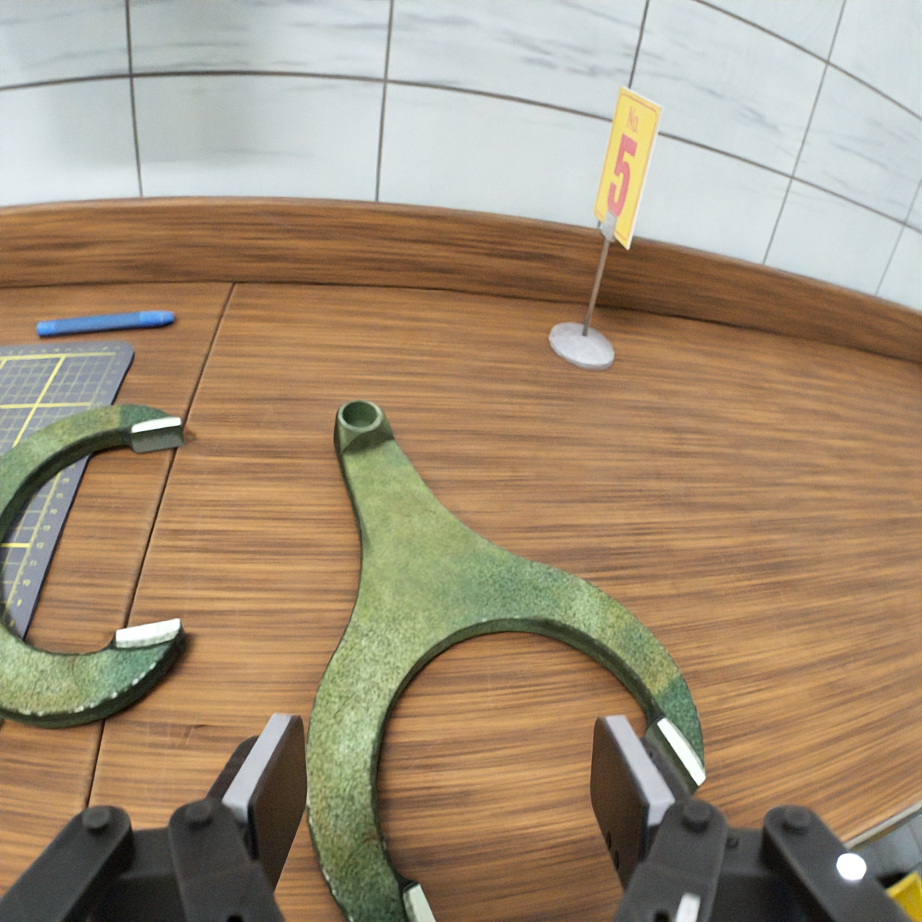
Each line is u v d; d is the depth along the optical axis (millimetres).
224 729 190
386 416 335
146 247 385
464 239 438
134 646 190
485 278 461
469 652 235
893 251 528
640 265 478
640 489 330
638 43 381
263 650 217
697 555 299
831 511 351
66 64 306
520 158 423
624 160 356
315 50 349
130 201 364
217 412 311
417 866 172
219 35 327
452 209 429
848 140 446
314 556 255
